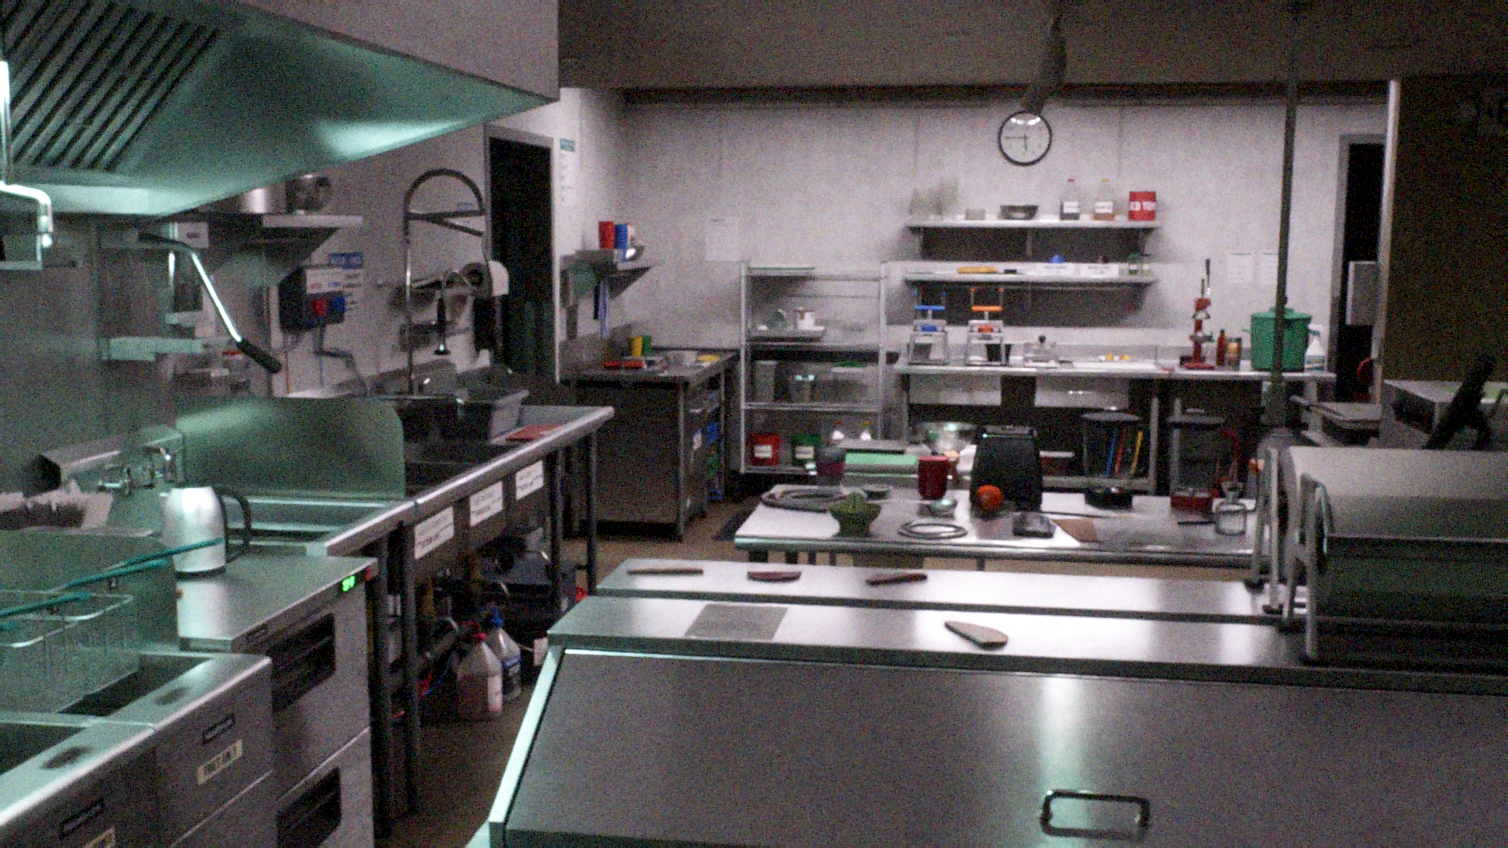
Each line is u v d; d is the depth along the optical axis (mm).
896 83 6221
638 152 9256
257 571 3307
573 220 8102
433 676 5553
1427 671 1890
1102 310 8955
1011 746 1857
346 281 5224
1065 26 4457
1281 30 4522
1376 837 1708
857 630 2070
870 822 1775
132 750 2297
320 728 3231
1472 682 1875
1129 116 8775
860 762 1853
